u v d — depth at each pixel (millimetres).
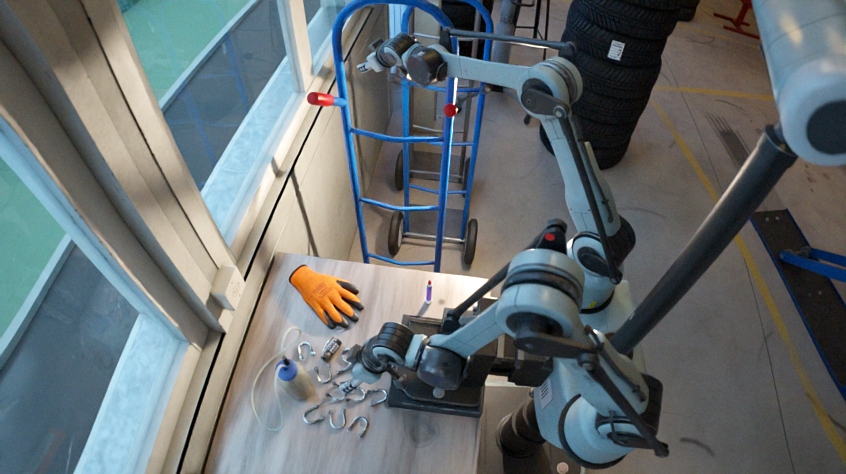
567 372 917
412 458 1029
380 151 2979
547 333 500
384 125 3013
